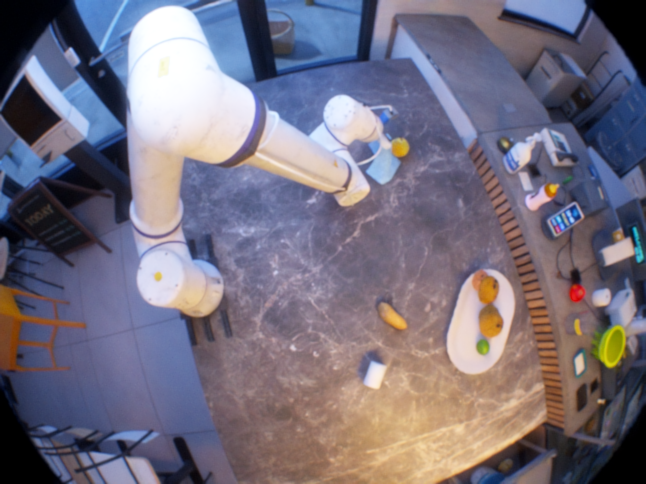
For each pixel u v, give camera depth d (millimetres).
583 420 798
